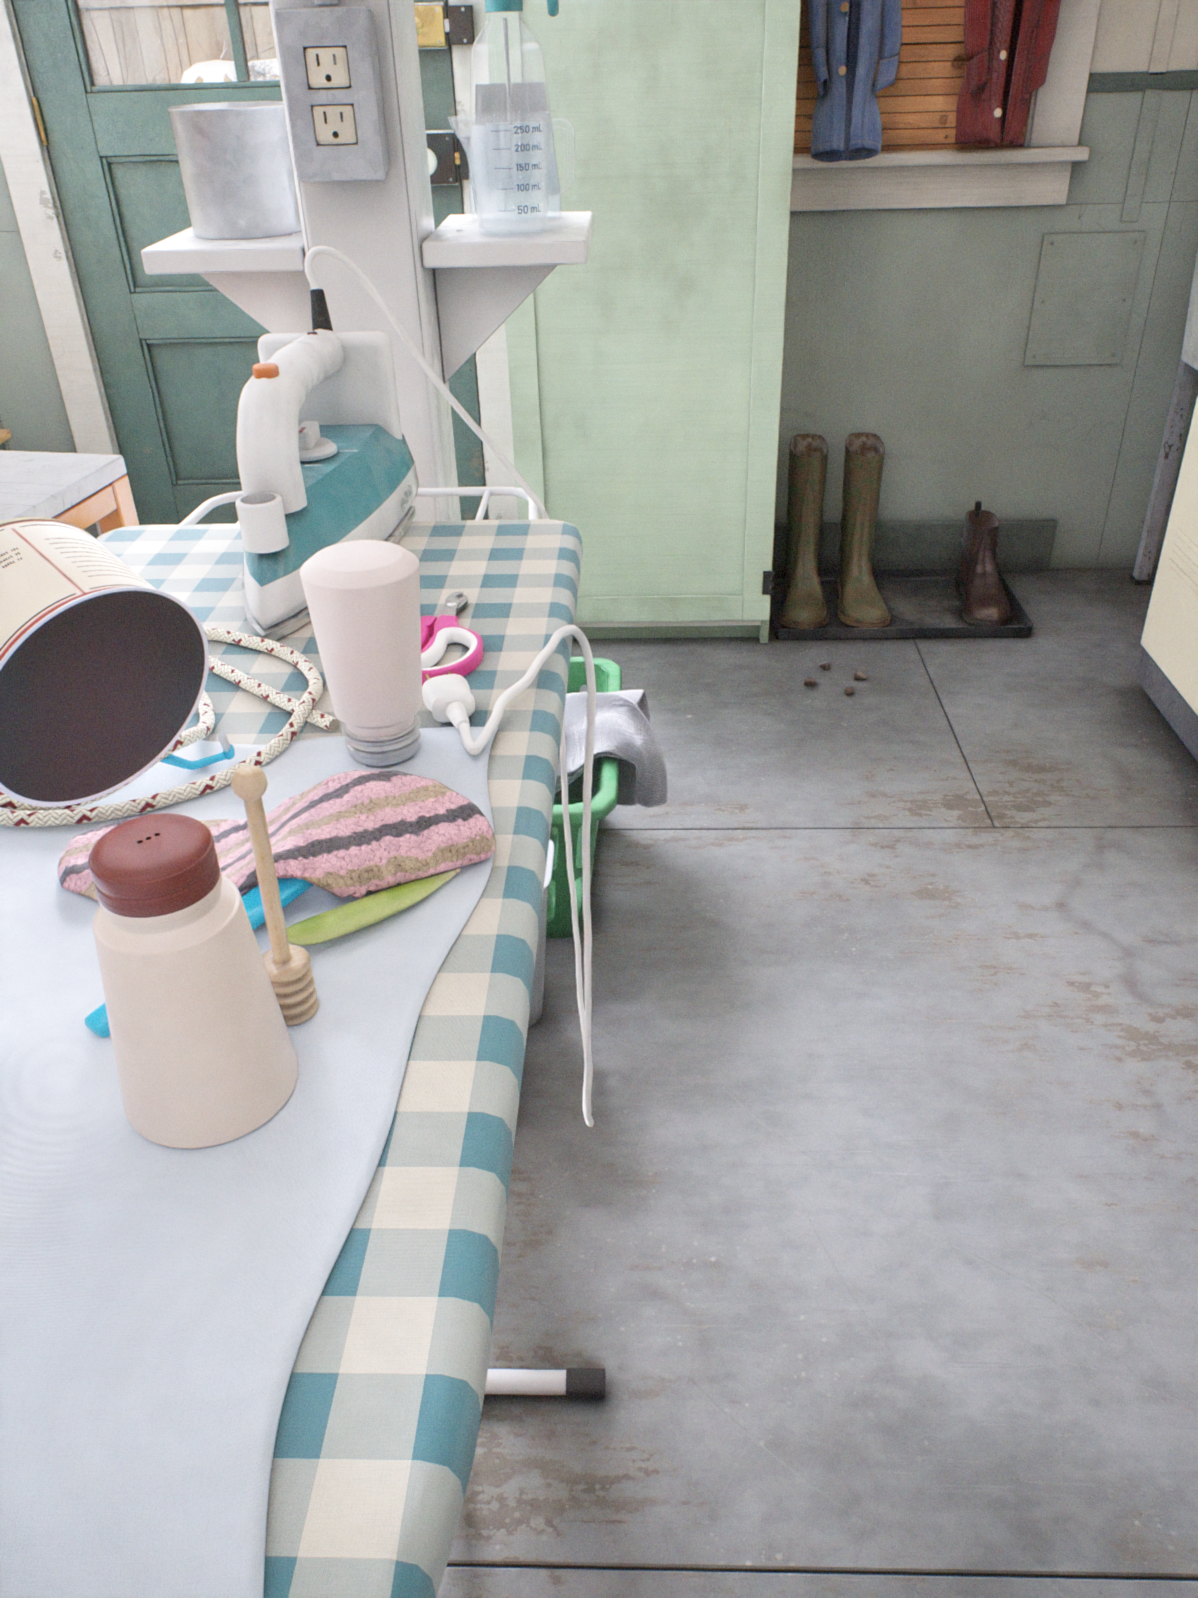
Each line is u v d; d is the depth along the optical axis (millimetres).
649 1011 1762
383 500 889
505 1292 1379
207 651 548
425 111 2597
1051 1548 1135
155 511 3093
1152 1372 1278
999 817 2158
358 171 964
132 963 387
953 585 3016
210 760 638
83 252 2769
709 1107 1604
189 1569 307
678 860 2074
